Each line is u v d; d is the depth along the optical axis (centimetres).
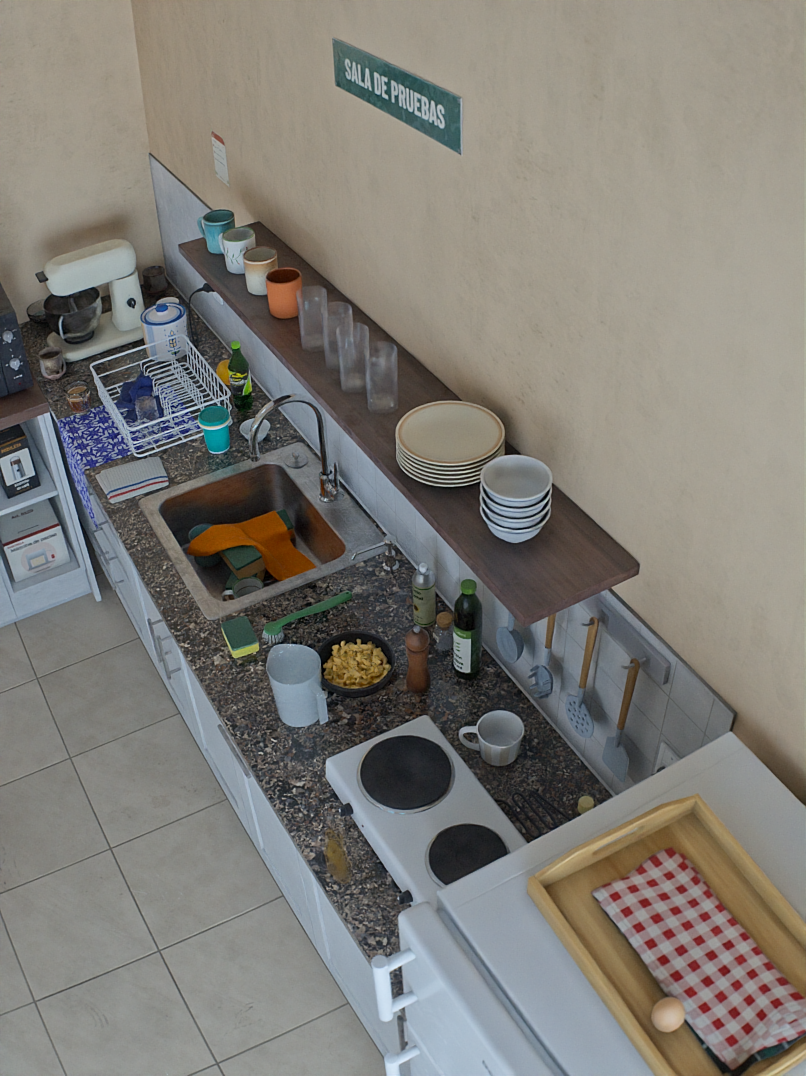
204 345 356.8
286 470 304.8
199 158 316.5
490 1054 128.9
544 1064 126.6
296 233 268.7
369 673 247.0
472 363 212.0
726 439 152.0
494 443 198.7
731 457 152.4
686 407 157.7
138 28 327.3
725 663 171.4
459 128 182.9
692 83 129.8
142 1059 265.3
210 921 299.0
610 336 168.2
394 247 223.4
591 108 150.1
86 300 359.5
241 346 341.0
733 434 150.2
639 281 156.4
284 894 287.6
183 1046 268.8
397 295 230.5
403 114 198.2
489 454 196.0
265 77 250.3
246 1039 270.9
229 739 243.8
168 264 387.3
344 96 217.6
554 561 184.8
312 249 263.1
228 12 255.8
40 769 340.2
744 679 168.1
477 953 139.8
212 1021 274.9
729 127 127.4
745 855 143.5
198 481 302.1
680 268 147.1
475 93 174.9
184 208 345.2
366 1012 251.9
